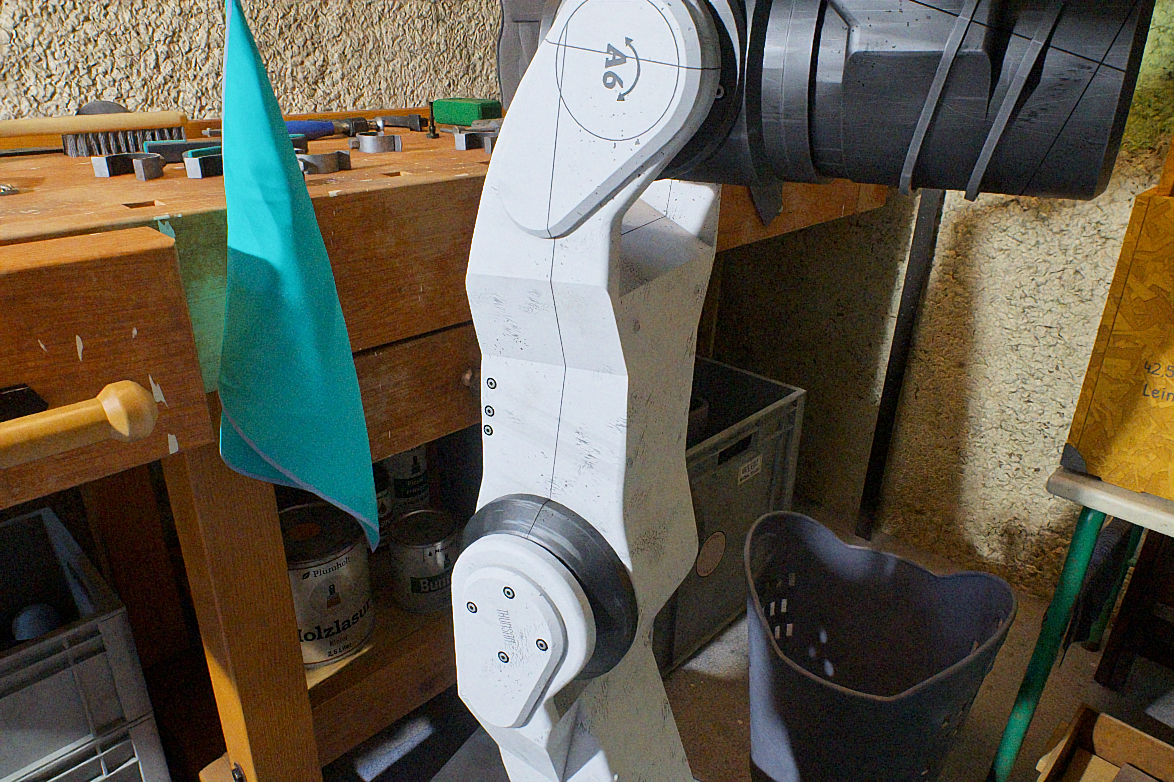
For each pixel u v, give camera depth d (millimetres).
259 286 576
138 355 527
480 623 543
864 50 339
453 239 792
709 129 382
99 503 1111
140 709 972
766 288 1793
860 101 355
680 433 573
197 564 794
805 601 1206
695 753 1206
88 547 1250
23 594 1107
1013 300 1430
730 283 1859
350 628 1056
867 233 1589
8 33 995
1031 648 1424
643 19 357
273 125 552
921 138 351
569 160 400
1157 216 781
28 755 901
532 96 398
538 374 507
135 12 1086
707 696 1310
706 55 358
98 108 984
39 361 488
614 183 396
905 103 346
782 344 1804
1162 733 1253
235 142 555
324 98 1302
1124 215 1277
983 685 1341
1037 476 1487
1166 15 1173
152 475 1287
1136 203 790
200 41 1149
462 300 822
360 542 1044
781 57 363
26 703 883
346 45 1302
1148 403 830
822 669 1246
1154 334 809
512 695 552
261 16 1201
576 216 413
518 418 529
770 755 1067
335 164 780
